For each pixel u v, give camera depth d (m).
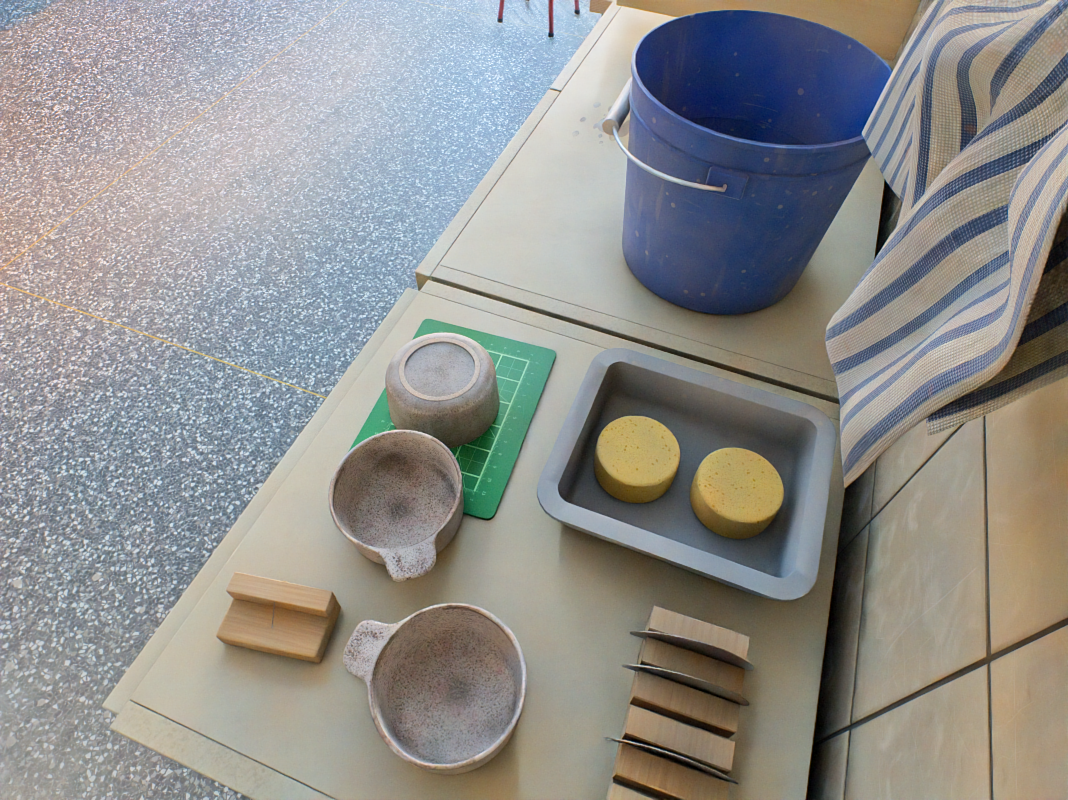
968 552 0.340
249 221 2.079
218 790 1.173
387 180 2.223
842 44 0.593
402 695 0.431
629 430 0.526
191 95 2.494
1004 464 0.334
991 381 0.218
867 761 0.377
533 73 2.663
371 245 2.029
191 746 0.416
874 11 0.879
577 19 2.950
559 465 0.492
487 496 0.522
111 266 1.942
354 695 0.436
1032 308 0.214
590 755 0.419
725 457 0.513
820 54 0.611
